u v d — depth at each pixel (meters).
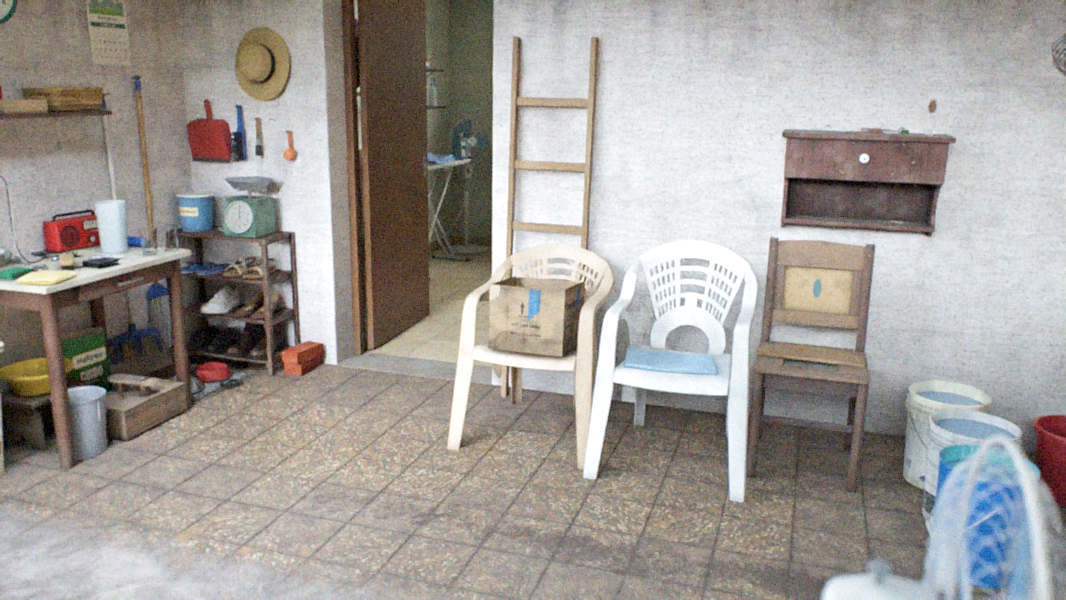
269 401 4.201
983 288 3.687
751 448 3.453
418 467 3.519
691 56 3.831
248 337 4.679
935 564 0.930
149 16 4.359
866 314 3.597
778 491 3.368
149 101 4.411
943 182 3.418
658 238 4.058
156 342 4.451
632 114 3.965
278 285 4.749
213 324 4.940
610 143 4.026
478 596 2.648
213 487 3.316
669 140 3.942
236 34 4.481
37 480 3.346
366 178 4.755
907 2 3.531
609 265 3.877
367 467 3.510
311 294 4.699
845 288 3.637
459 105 7.966
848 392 3.292
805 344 3.696
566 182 4.131
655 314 3.777
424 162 5.466
